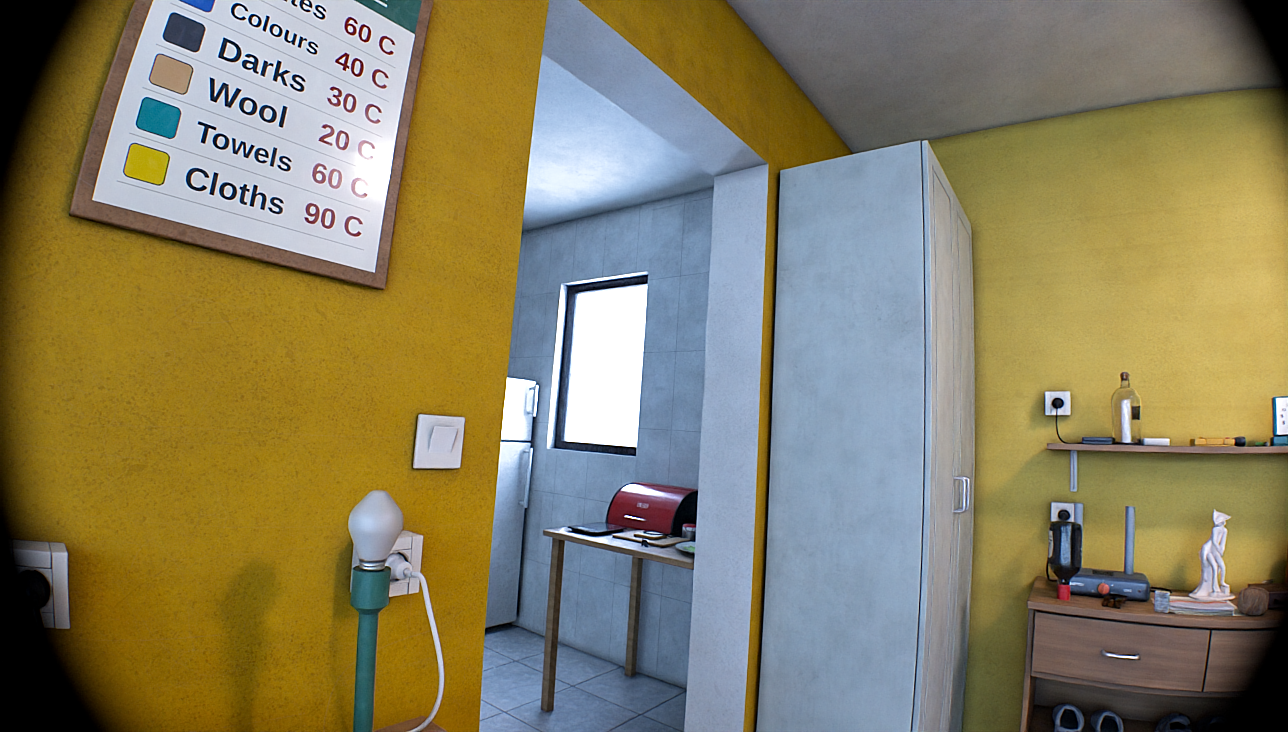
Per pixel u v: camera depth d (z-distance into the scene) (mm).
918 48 1815
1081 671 1472
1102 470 1861
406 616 834
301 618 714
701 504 1816
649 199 3228
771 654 1668
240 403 673
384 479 820
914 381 1553
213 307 651
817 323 1742
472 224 957
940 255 1687
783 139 1959
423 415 866
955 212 1938
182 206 613
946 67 1895
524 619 3362
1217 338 1703
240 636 652
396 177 836
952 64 1875
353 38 780
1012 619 1950
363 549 630
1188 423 1725
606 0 1246
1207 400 1699
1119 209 1933
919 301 1575
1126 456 1823
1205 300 1738
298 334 733
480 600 941
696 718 1710
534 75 1074
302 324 737
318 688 722
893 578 1505
